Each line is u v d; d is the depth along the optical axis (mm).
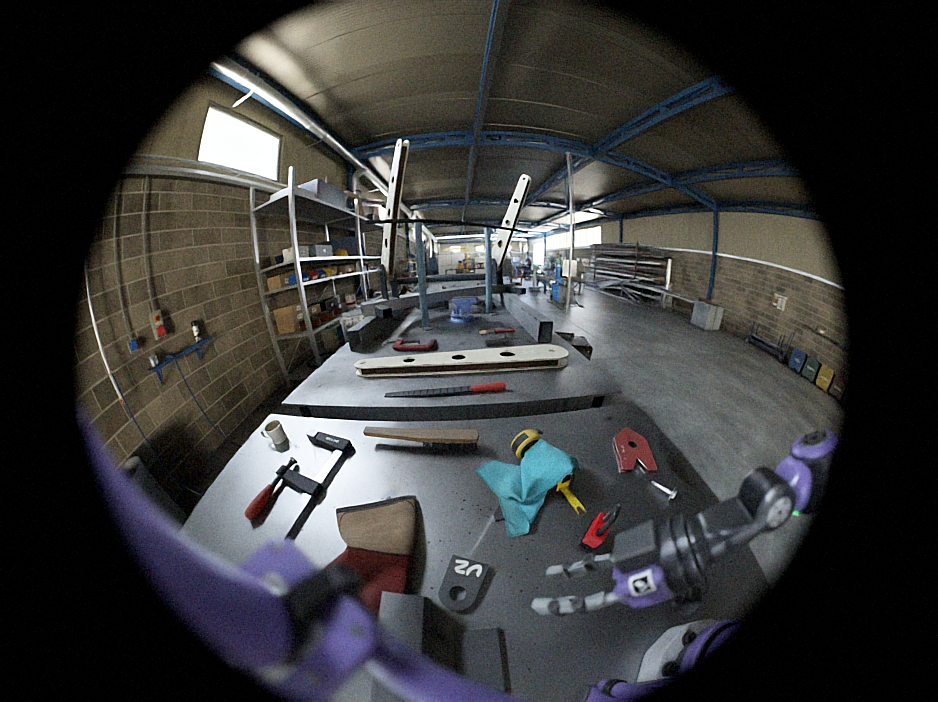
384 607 151
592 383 722
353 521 301
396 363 839
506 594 201
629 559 85
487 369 844
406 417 729
